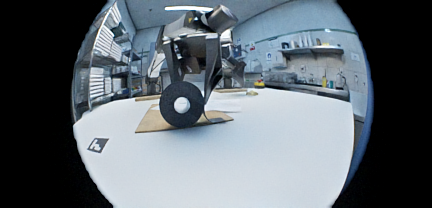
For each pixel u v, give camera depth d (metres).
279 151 0.130
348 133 0.099
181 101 0.482
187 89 0.205
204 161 0.122
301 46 1.310
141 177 0.076
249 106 0.385
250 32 2.601
